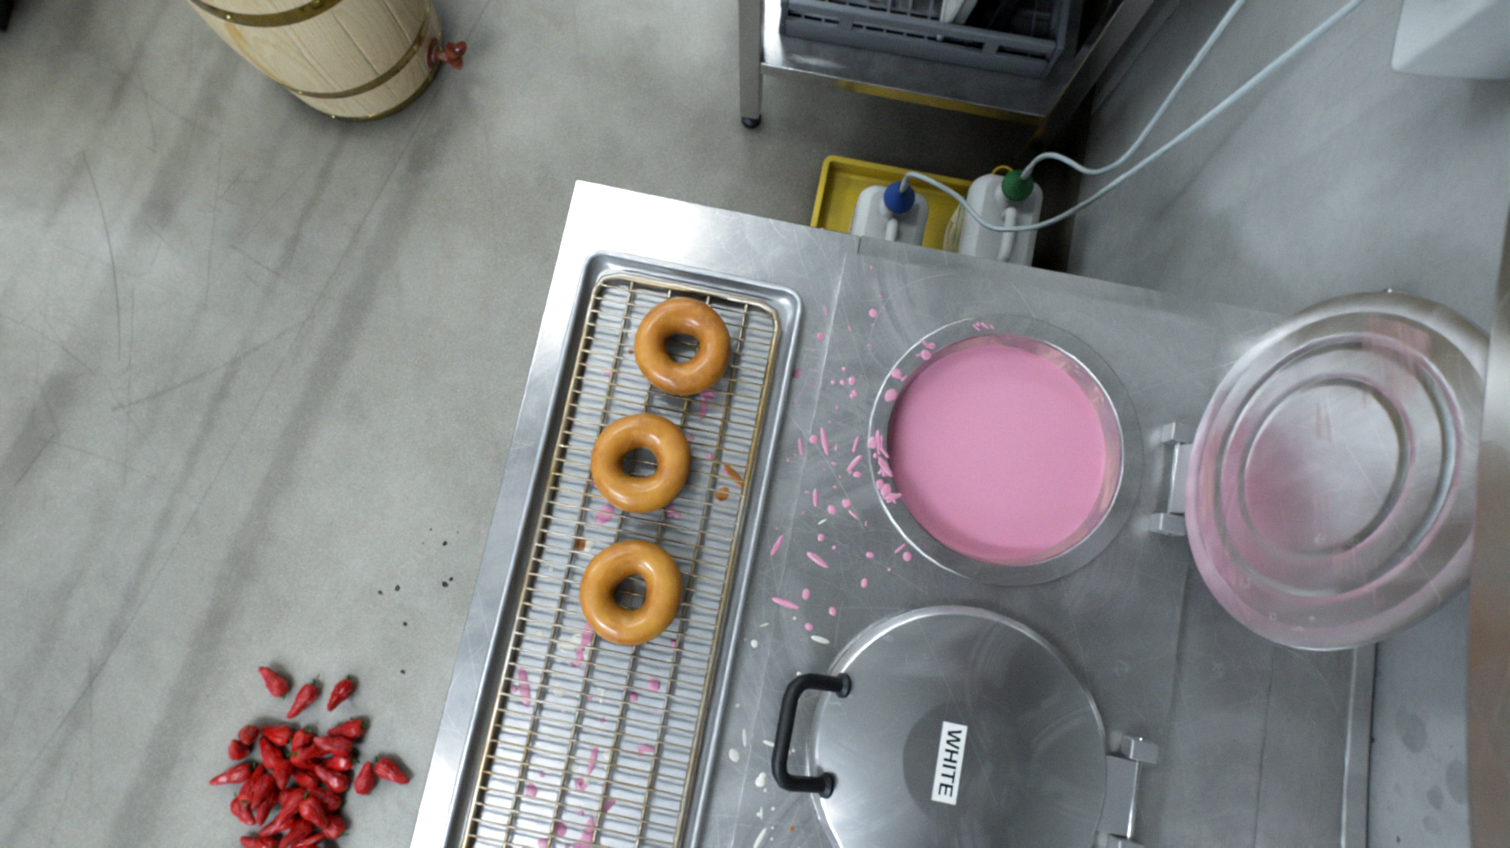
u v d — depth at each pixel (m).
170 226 1.753
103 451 1.681
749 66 1.568
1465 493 0.499
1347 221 0.800
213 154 1.777
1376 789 0.636
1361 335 0.587
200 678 1.616
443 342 1.717
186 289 1.732
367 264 1.741
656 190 1.768
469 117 1.791
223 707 1.608
